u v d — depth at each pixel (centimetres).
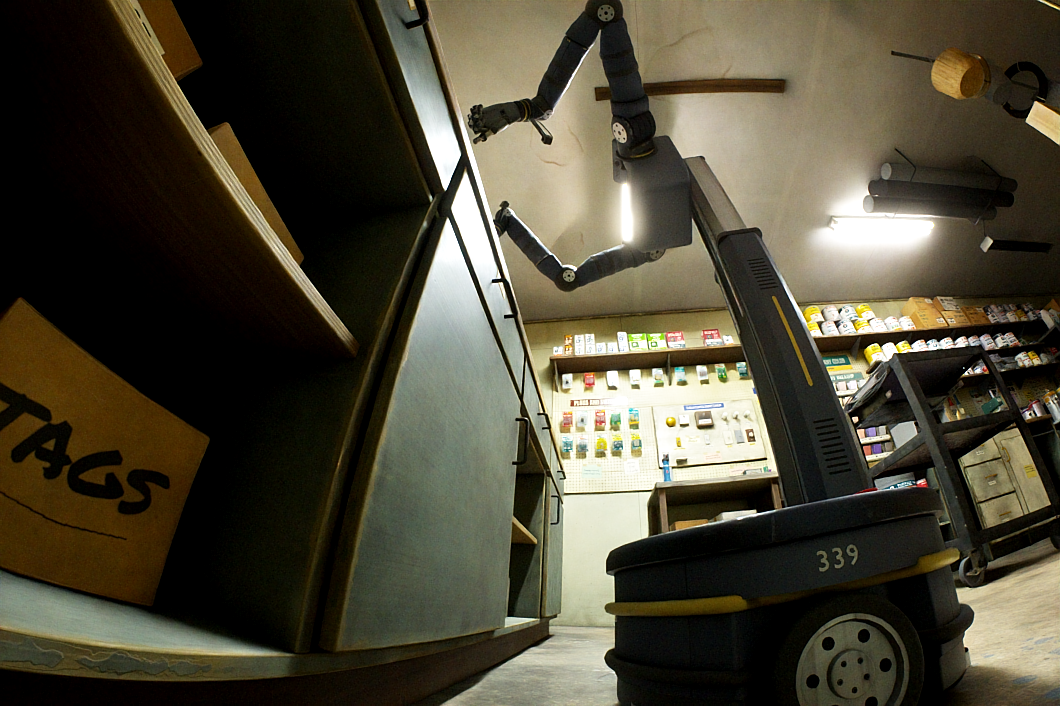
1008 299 274.3
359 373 38.0
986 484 146.4
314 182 53.4
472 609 54.6
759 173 241.2
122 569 17.5
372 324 42.2
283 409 37.1
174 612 20.7
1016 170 168.9
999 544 124.3
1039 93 92.9
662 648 34.0
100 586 15.5
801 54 167.3
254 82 39.3
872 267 291.6
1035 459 83.7
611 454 295.3
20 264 27.2
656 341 325.0
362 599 28.8
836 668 22.0
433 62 52.2
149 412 22.5
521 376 109.1
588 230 302.0
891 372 141.4
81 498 15.9
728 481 213.5
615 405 320.8
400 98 44.7
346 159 50.3
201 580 26.2
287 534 28.2
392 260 49.2
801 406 52.9
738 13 157.7
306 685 25.6
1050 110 54.8
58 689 7.8
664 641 34.2
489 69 203.6
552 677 68.4
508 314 92.5
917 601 23.3
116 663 9.8
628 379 333.5
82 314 35.8
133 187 21.2
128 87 14.9
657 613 35.4
